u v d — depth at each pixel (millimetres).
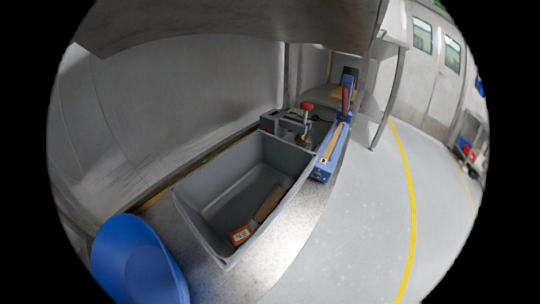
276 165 396
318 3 117
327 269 267
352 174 615
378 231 331
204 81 455
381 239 297
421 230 221
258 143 397
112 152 225
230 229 251
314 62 1247
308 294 200
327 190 339
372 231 341
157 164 399
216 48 425
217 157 290
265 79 746
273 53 701
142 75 251
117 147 241
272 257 202
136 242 147
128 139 275
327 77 1804
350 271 236
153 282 88
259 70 675
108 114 189
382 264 206
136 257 119
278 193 311
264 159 421
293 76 996
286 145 339
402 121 1289
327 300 165
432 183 400
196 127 508
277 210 187
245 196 329
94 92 119
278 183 365
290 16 195
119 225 126
